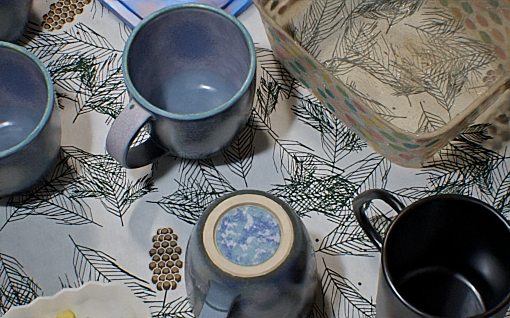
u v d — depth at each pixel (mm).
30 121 960
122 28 1005
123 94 980
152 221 936
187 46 946
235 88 959
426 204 820
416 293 901
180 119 868
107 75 988
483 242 852
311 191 943
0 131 961
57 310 894
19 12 952
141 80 936
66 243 930
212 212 837
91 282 896
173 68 960
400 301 791
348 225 931
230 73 955
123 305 895
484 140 957
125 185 949
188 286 869
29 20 988
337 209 936
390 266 866
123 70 883
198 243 831
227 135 909
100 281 917
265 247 828
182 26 925
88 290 896
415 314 788
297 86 980
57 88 984
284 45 933
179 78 969
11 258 927
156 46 931
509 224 809
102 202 943
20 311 890
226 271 821
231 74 955
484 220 828
